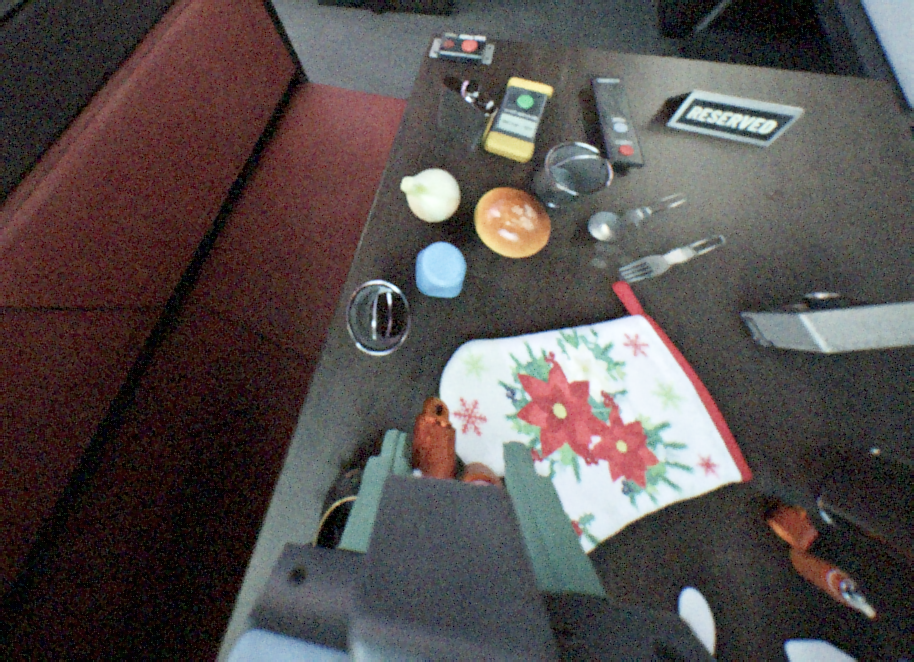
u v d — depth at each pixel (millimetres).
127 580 547
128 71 504
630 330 356
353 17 1844
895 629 252
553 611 65
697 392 319
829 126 437
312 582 74
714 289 375
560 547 88
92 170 474
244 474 587
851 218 384
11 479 464
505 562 55
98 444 659
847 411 311
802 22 1181
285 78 902
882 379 317
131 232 556
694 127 463
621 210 433
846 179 404
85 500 614
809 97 460
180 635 506
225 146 729
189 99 605
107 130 483
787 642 258
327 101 983
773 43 1133
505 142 483
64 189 447
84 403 546
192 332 726
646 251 405
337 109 960
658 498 296
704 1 1229
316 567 77
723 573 279
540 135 507
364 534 95
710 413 311
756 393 328
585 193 383
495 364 363
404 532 62
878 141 417
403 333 348
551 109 525
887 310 290
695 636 60
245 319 719
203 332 722
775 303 359
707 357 348
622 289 381
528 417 332
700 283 380
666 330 365
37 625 541
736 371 338
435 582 52
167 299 682
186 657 494
